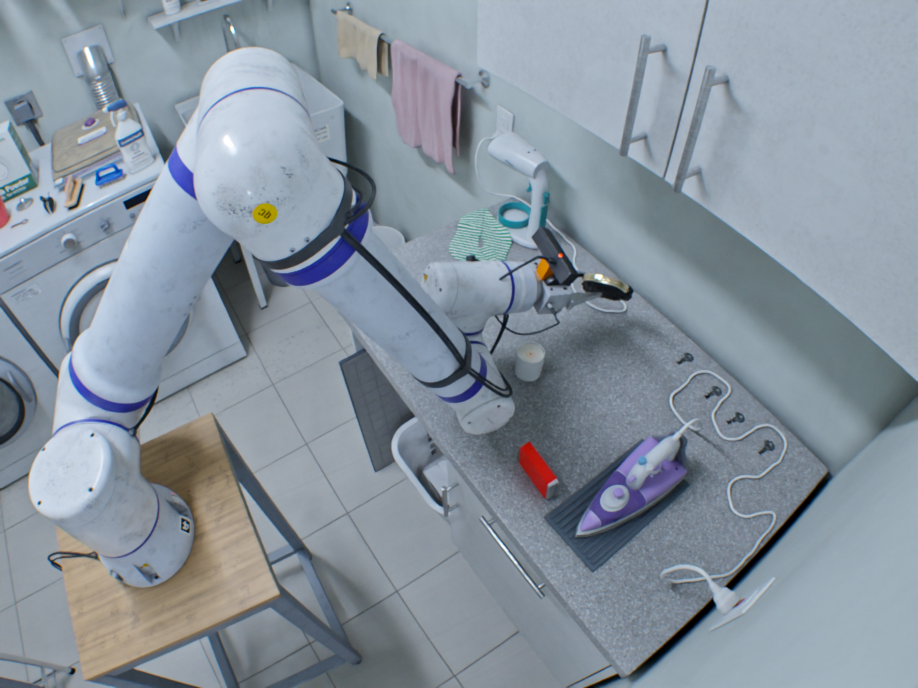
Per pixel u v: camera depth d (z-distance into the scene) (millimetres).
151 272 656
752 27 483
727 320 1114
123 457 777
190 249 648
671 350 1197
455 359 810
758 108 531
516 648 1608
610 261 1363
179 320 744
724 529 935
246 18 2049
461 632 1641
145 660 804
